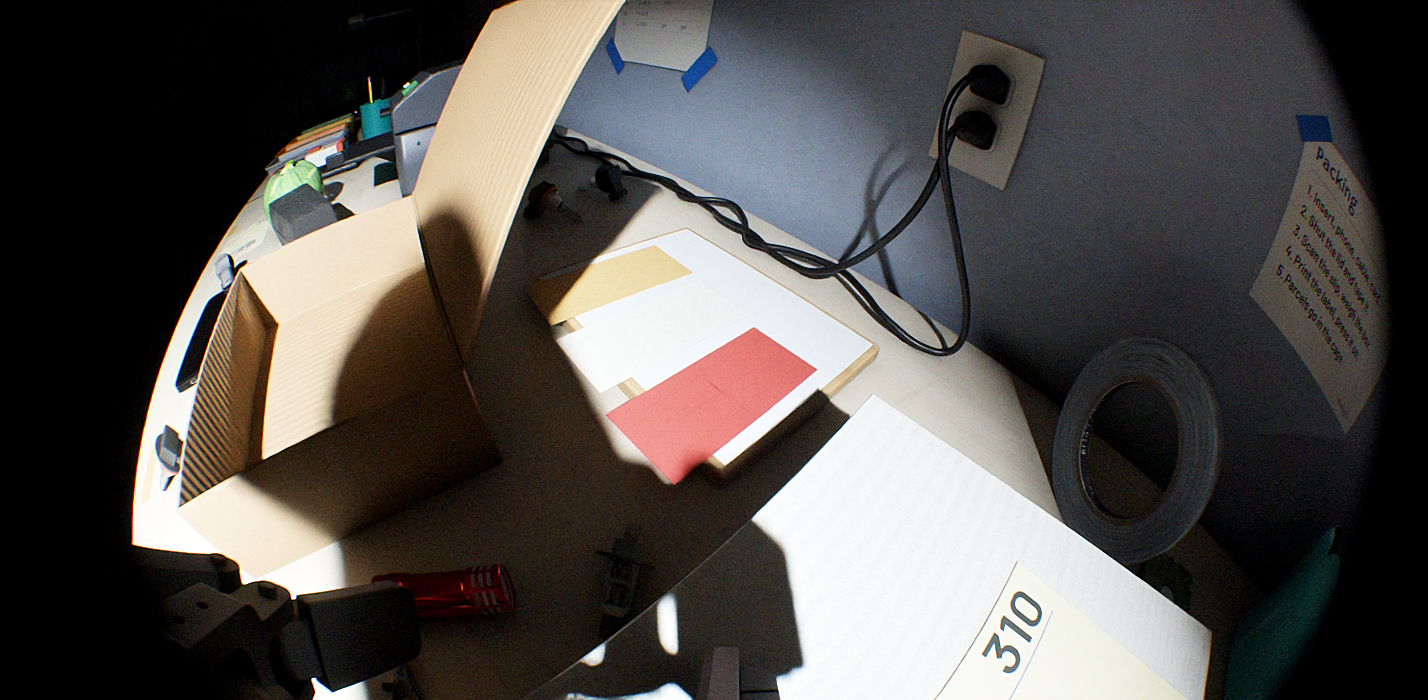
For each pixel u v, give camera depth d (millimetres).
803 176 402
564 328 257
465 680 93
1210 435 96
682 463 182
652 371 224
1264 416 126
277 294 182
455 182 167
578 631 124
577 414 208
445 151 195
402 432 125
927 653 80
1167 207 174
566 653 116
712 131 463
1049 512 192
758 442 199
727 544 103
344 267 227
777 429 207
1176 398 123
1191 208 158
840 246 404
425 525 138
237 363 124
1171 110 143
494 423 191
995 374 291
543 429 196
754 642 82
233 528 59
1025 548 106
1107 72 169
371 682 72
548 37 125
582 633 124
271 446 124
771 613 88
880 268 381
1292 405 98
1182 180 157
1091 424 189
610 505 172
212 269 210
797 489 120
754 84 395
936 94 276
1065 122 212
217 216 1123
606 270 293
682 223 400
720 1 373
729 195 484
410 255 272
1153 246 192
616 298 269
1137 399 230
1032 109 225
